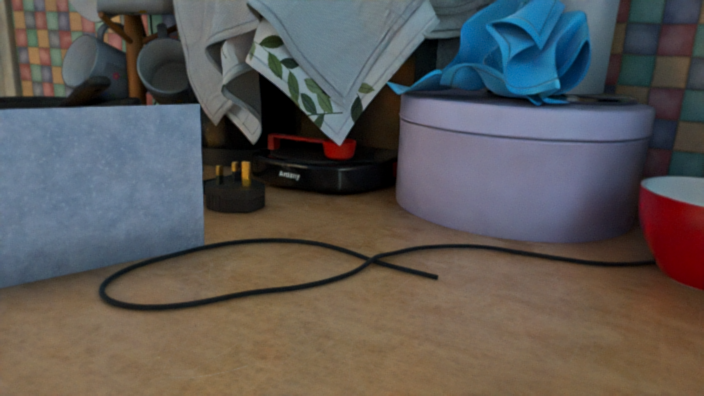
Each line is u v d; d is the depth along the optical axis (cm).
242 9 51.6
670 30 57.7
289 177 57.2
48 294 32.4
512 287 36.3
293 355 27.1
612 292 36.2
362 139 68.0
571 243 45.5
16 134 31.1
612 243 46.0
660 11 57.7
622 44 60.0
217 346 27.6
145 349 27.1
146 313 30.6
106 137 34.3
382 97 65.5
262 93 67.9
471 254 42.0
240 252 40.3
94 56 81.9
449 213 47.9
